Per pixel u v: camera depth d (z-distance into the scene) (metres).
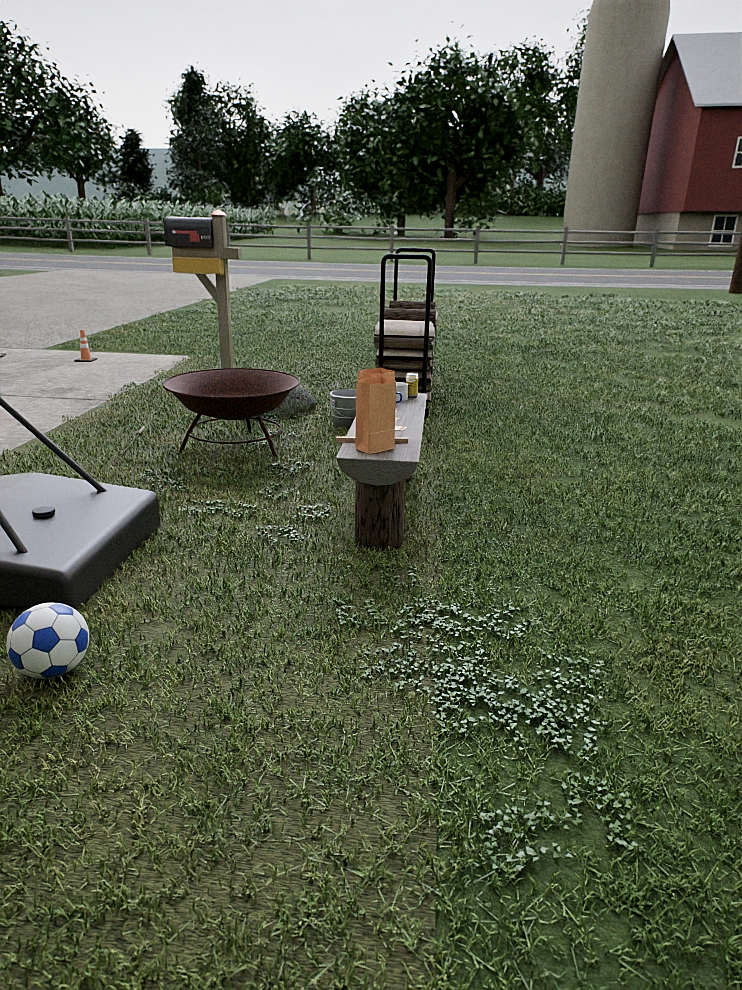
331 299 12.286
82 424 4.582
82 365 6.396
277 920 1.367
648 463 3.983
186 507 3.258
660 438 4.426
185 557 2.808
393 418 2.748
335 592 2.541
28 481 2.974
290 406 4.810
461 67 47.432
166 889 1.399
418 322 4.955
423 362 4.656
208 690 2.018
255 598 2.512
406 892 1.427
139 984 1.236
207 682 2.053
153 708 1.912
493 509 3.315
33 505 2.769
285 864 1.483
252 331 8.550
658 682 2.094
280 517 3.204
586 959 1.293
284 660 2.161
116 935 1.337
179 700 1.975
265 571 2.707
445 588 2.558
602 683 2.065
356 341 7.978
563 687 2.060
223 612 2.415
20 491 2.873
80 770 1.724
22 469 3.749
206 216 42.664
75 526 2.648
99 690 2.012
